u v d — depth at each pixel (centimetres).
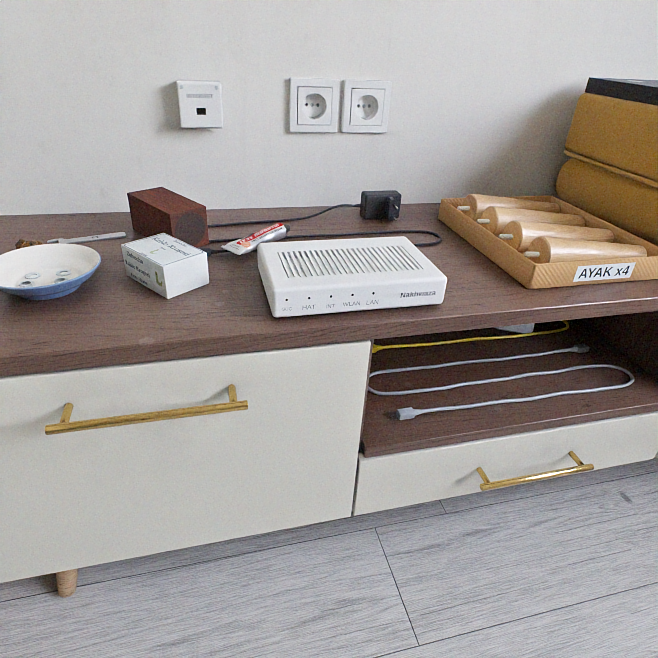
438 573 77.0
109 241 67.5
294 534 81.6
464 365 80.3
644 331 81.4
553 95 88.7
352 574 76.1
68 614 68.9
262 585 73.9
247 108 77.0
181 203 66.0
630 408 73.4
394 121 83.9
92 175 76.5
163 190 70.5
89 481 54.1
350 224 78.5
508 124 89.4
